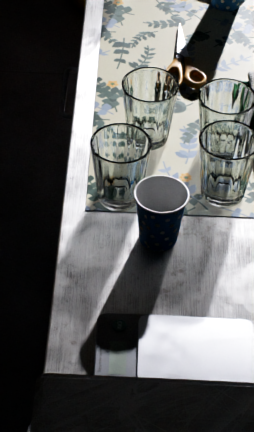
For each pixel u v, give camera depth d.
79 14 3.454
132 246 1.426
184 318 1.313
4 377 2.365
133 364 1.261
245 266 1.404
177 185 1.402
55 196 2.808
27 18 3.428
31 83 3.172
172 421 0.964
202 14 1.848
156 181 1.408
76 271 1.389
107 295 1.360
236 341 1.288
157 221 1.369
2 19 3.420
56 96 3.129
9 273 2.598
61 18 3.434
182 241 1.436
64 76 1.856
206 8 1.862
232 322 1.310
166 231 1.387
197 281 1.382
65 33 3.372
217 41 1.788
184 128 1.614
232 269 1.400
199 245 1.431
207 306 1.351
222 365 1.260
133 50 1.762
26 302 2.530
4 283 2.573
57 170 2.885
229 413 0.973
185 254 1.418
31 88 3.154
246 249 1.428
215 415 0.971
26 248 2.663
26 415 2.292
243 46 1.779
